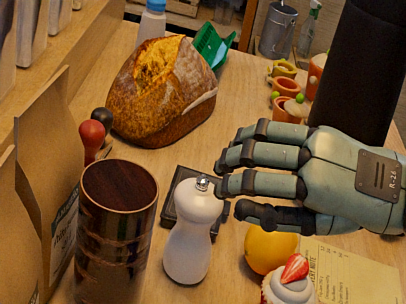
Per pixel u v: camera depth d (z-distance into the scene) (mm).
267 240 608
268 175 432
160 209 696
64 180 499
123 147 787
